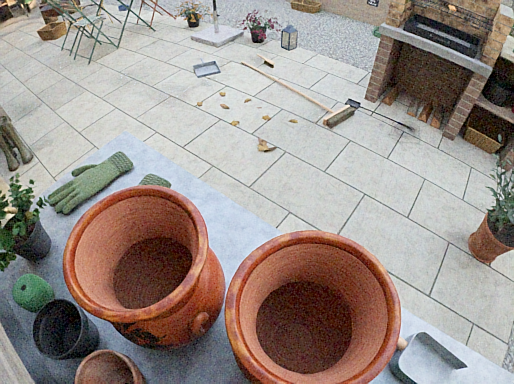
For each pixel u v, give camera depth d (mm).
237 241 630
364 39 3409
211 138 2174
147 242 525
